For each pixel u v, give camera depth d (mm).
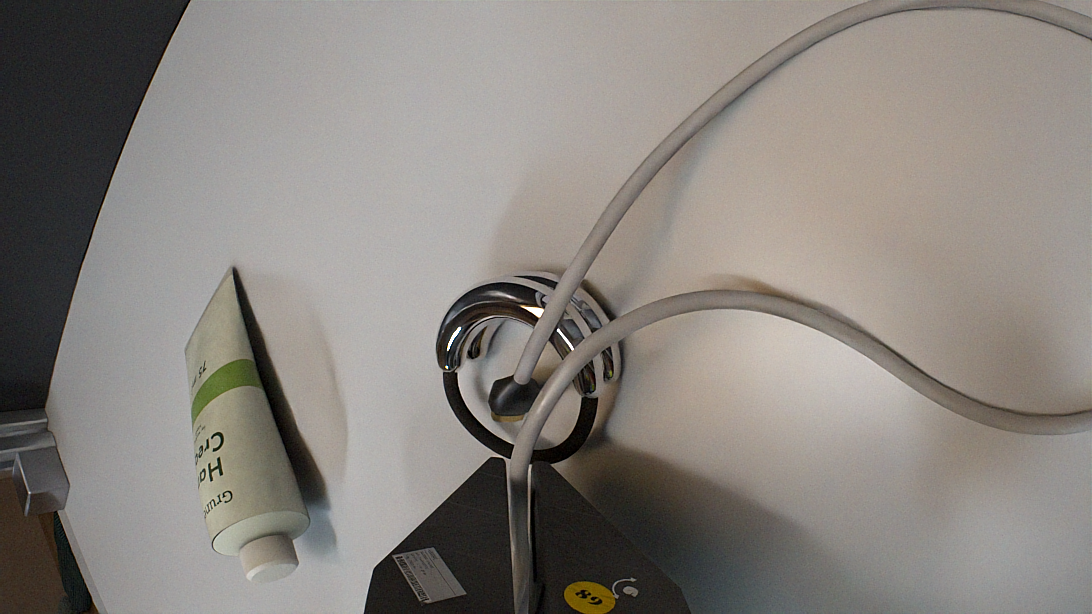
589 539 130
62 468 413
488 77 204
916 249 143
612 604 110
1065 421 121
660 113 175
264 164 264
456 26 211
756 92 162
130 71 314
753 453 163
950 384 139
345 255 237
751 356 164
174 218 306
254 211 267
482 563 117
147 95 330
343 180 238
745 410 165
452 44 212
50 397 425
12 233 321
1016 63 128
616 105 182
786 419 159
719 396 168
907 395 144
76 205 347
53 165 315
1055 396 125
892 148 145
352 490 238
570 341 164
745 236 164
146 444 328
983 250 134
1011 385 131
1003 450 132
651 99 176
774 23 158
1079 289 122
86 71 292
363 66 233
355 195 234
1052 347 126
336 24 242
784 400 159
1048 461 126
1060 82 122
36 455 402
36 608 1285
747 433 164
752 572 163
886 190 146
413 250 220
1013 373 131
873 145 147
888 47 144
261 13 270
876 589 146
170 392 310
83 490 393
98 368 365
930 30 138
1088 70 119
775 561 160
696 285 171
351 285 236
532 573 137
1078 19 116
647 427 178
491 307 172
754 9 161
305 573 255
